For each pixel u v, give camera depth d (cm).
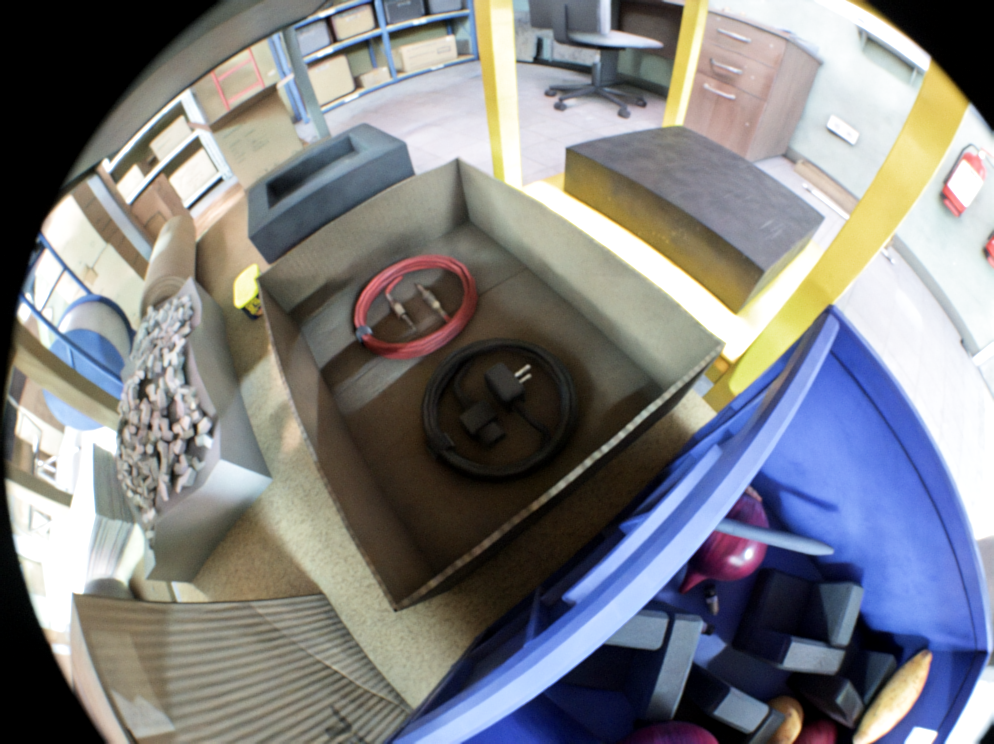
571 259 32.6
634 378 35.6
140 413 20.9
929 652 11.2
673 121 56.4
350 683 20.7
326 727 14.1
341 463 25.7
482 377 35.9
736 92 70.9
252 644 14.5
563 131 105.4
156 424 22.3
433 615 28.2
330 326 38.8
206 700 7.3
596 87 110.5
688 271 46.0
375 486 30.5
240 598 27.2
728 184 42.1
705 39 56.2
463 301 36.6
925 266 80.6
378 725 18.6
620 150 44.5
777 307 45.1
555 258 34.8
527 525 26.1
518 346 34.9
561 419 32.5
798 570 27.1
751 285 38.1
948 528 10.2
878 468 15.1
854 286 78.8
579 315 38.3
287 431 34.5
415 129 113.5
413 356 36.2
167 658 6.8
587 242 28.6
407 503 31.3
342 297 40.5
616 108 120.3
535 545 30.6
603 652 23.4
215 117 93.8
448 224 43.1
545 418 34.1
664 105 128.5
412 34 148.9
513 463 32.6
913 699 9.1
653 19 78.4
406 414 34.6
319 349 37.6
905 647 16.3
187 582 26.1
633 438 29.0
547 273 38.4
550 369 34.2
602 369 35.9
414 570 25.0
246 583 27.9
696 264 43.7
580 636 8.8
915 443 11.6
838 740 14.5
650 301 27.6
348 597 28.4
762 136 85.6
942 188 42.2
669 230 43.1
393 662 26.3
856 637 23.3
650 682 17.9
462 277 37.9
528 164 93.8
